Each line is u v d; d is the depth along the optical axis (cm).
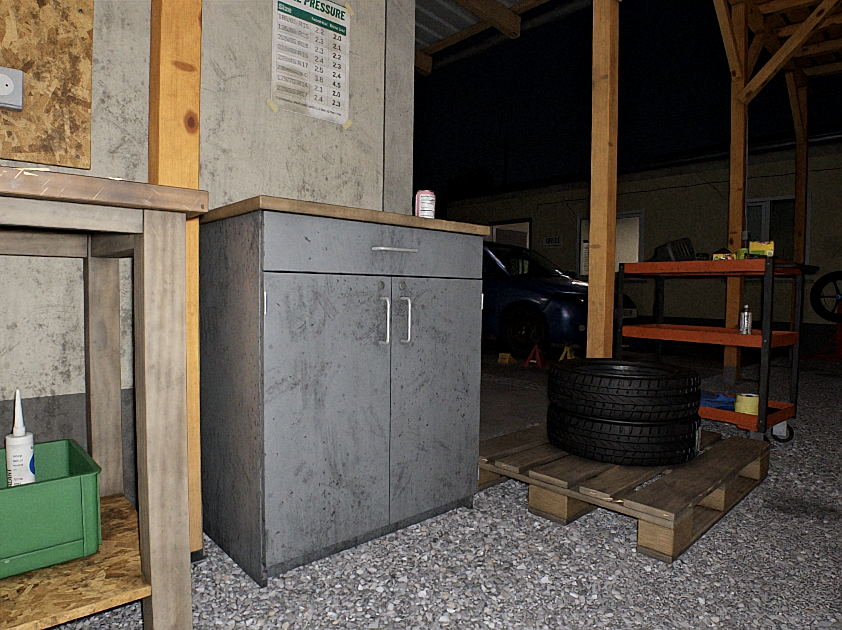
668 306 784.9
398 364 149.4
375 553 146.6
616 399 176.5
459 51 464.6
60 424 132.2
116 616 112.8
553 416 197.2
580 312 550.2
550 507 166.9
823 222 636.4
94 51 133.2
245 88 161.2
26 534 92.5
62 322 131.7
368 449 143.6
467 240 166.1
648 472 171.2
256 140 164.5
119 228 85.7
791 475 208.7
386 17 196.3
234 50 158.2
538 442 208.3
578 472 171.2
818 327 643.1
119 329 131.1
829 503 179.9
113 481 131.3
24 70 121.5
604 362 221.3
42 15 123.2
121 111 138.5
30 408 127.7
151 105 132.1
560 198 920.6
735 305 421.6
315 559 140.0
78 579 91.8
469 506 175.9
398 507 151.7
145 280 88.2
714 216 733.1
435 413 160.0
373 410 144.1
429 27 450.5
